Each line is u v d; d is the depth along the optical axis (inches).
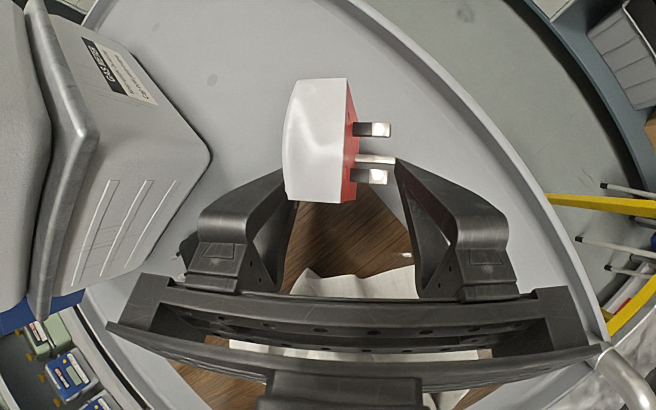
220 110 6.86
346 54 5.87
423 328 2.29
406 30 32.28
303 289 6.63
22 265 3.21
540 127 29.37
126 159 4.02
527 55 27.98
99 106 3.59
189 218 7.57
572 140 27.98
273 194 3.87
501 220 2.62
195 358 2.03
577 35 20.52
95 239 4.70
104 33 7.82
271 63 6.34
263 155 6.73
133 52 7.46
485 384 2.36
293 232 6.73
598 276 28.80
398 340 3.06
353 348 3.13
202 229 3.16
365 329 2.41
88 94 3.53
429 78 5.16
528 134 30.10
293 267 6.87
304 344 3.19
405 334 2.48
